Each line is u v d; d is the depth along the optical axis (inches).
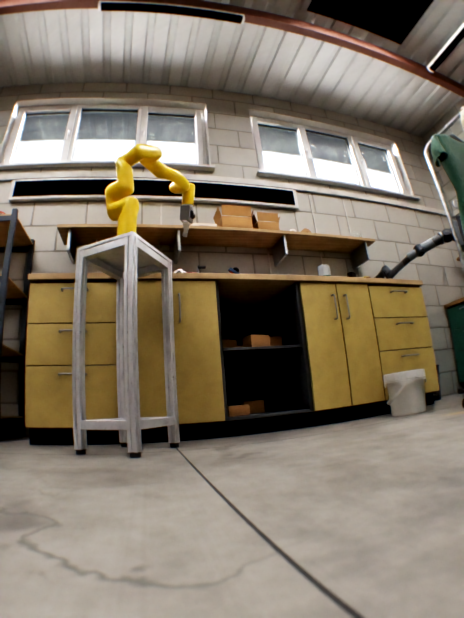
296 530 15.82
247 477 30.34
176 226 95.68
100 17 89.60
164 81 123.52
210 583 10.92
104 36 98.29
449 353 121.29
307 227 119.78
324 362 78.50
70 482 29.41
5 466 35.36
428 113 139.94
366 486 21.95
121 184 64.85
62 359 65.47
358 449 37.84
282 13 94.59
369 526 14.63
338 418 78.53
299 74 122.61
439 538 11.30
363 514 16.51
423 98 131.02
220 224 103.29
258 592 9.98
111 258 63.19
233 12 88.96
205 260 107.13
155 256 61.93
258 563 12.43
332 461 33.17
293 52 112.45
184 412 68.43
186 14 86.57
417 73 109.99
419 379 69.94
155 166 72.03
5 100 106.71
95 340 68.09
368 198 130.14
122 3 79.98
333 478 25.98
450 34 93.57
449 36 94.60
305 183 125.51
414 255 106.53
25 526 16.25
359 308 84.80
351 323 83.04
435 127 146.70
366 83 125.33
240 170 119.97
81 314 55.76
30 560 11.90
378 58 105.43
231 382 98.21
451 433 35.70
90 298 70.09
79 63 106.98
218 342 74.00
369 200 130.42
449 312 123.46
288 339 87.27
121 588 10.39
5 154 104.42
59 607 8.49
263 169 125.67
